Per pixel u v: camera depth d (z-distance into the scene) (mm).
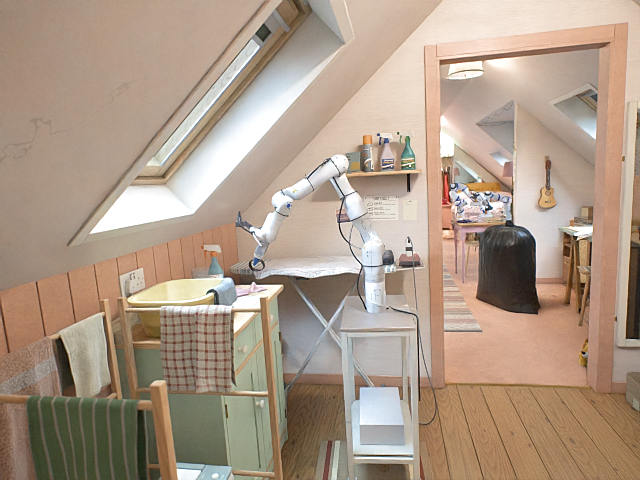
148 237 1701
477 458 2039
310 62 1689
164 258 1926
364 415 1899
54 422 809
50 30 626
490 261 4162
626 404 2403
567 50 2365
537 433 2191
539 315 3918
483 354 3164
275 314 2120
